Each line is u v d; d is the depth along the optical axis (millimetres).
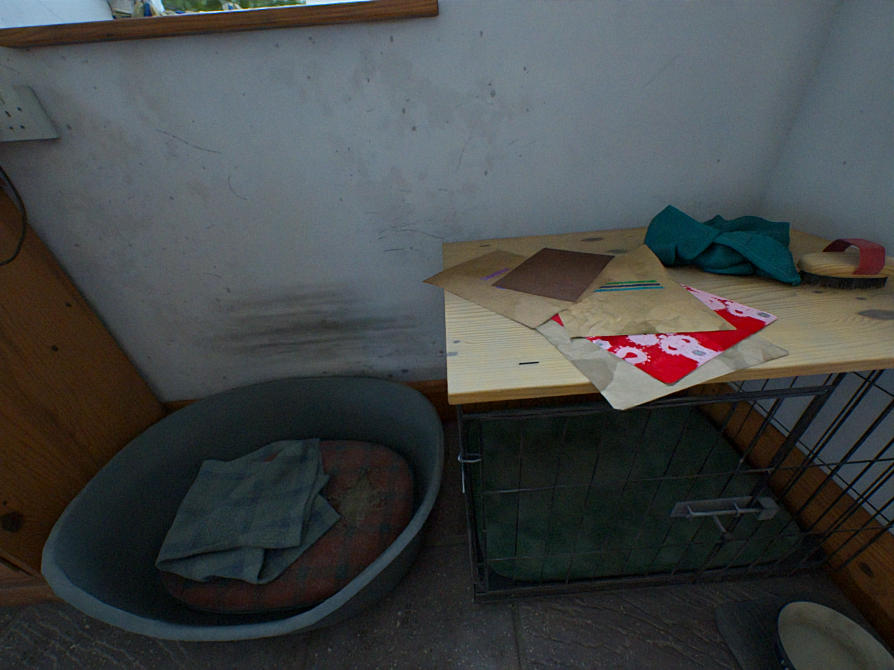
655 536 773
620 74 702
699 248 604
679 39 676
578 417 1087
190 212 805
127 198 783
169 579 765
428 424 912
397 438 1073
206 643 723
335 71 677
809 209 748
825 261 520
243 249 859
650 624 701
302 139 737
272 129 724
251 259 873
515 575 737
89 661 711
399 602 763
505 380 399
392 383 999
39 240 798
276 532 782
